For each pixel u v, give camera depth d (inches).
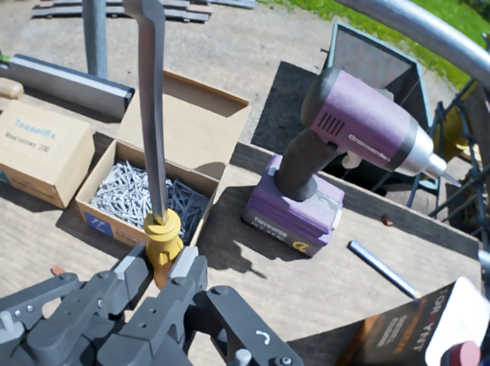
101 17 21.39
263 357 3.56
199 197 17.40
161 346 3.77
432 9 448.14
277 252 18.40
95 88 18.73
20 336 3.52
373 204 21.75
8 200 15.91
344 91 11.01
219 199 19.30
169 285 5.24
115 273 5.56
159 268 6.83
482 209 76.90
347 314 17.29
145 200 16.25
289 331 16.17
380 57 219.79
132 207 15.92
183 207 16.57
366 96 11.10
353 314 17.36
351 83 11.23
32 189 15.68
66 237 15.92
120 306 5.48
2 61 19.26
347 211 20.94
